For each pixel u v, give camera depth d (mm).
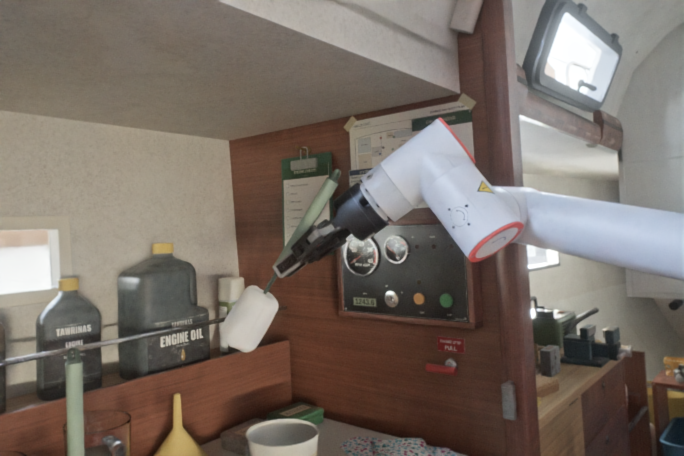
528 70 1364
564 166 2611
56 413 945
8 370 1092
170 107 1162
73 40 756
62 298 1080
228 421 1217
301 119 1321
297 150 1407
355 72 945
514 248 1023
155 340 1141
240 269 1547
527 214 735
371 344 1248
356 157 1281
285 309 1379
